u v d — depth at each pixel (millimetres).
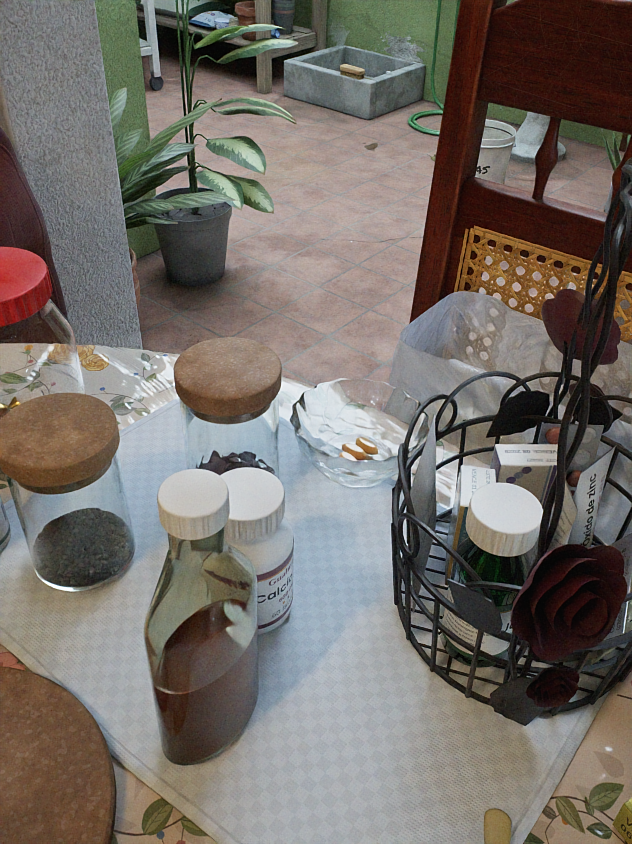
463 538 522
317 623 533
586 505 509
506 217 732
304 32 4078
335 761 458
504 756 462
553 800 445
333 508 619
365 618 537
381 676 502
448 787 447
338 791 444
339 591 555
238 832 424
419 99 3935
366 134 3532
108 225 1492
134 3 2135
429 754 463
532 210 714
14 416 503
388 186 3072
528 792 446
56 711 464
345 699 489
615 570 381
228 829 425
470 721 480
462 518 511
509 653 427
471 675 469
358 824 430
